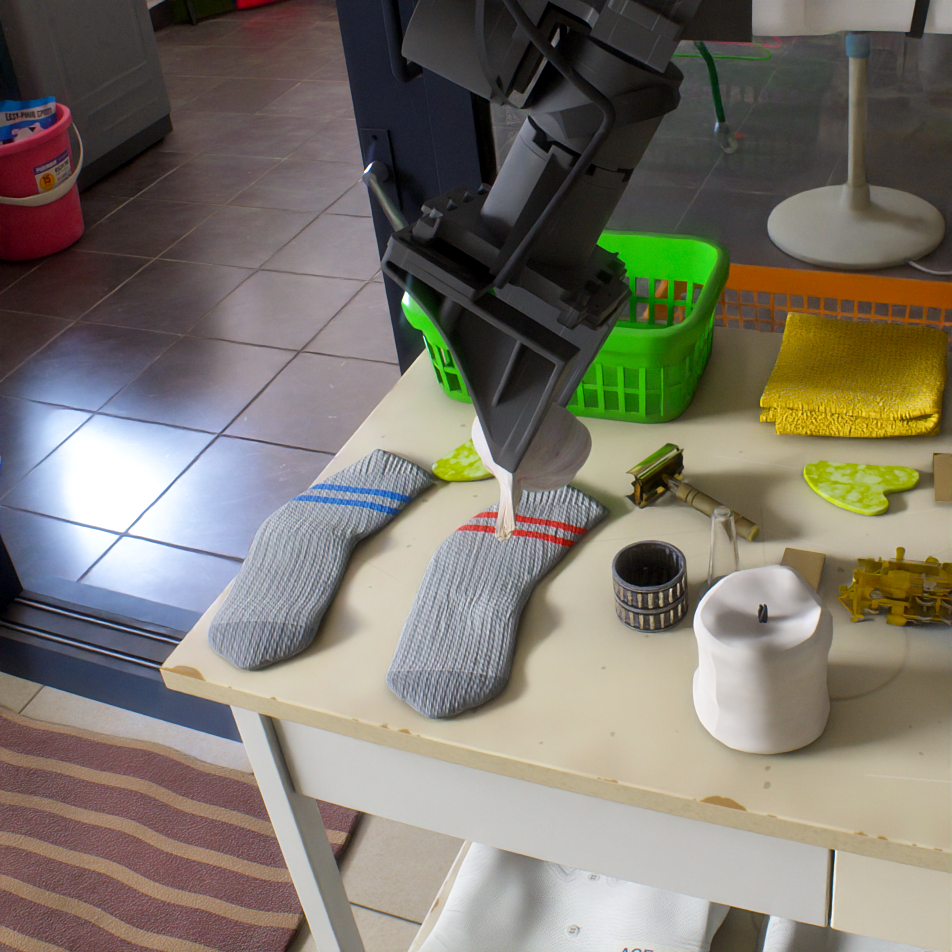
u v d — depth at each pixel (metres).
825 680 0.649
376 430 0.938
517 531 0.817
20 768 1.648
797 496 0.834
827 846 0.613
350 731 0.699
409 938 1.404
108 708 1.748
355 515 0.843
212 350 2.613
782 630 0.637
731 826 0.630
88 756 1.660
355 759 0.761
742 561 0.783
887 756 0.641
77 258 3.056
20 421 2.427
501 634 0.735
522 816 0.733
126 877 1.488
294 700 0.707
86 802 1.594
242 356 2.582
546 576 0.785
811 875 0.673
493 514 0.833
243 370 2.533
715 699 0.643
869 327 0.960
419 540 0.824
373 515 0.843
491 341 0.601
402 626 0.755
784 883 0.684
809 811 0.616
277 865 1.495
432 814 0.764
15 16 3.097
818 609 0.641
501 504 0.628
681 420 0.920
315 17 4.720
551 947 1.003
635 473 0.826
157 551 2.051
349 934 0.897
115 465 2.275
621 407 0.913
